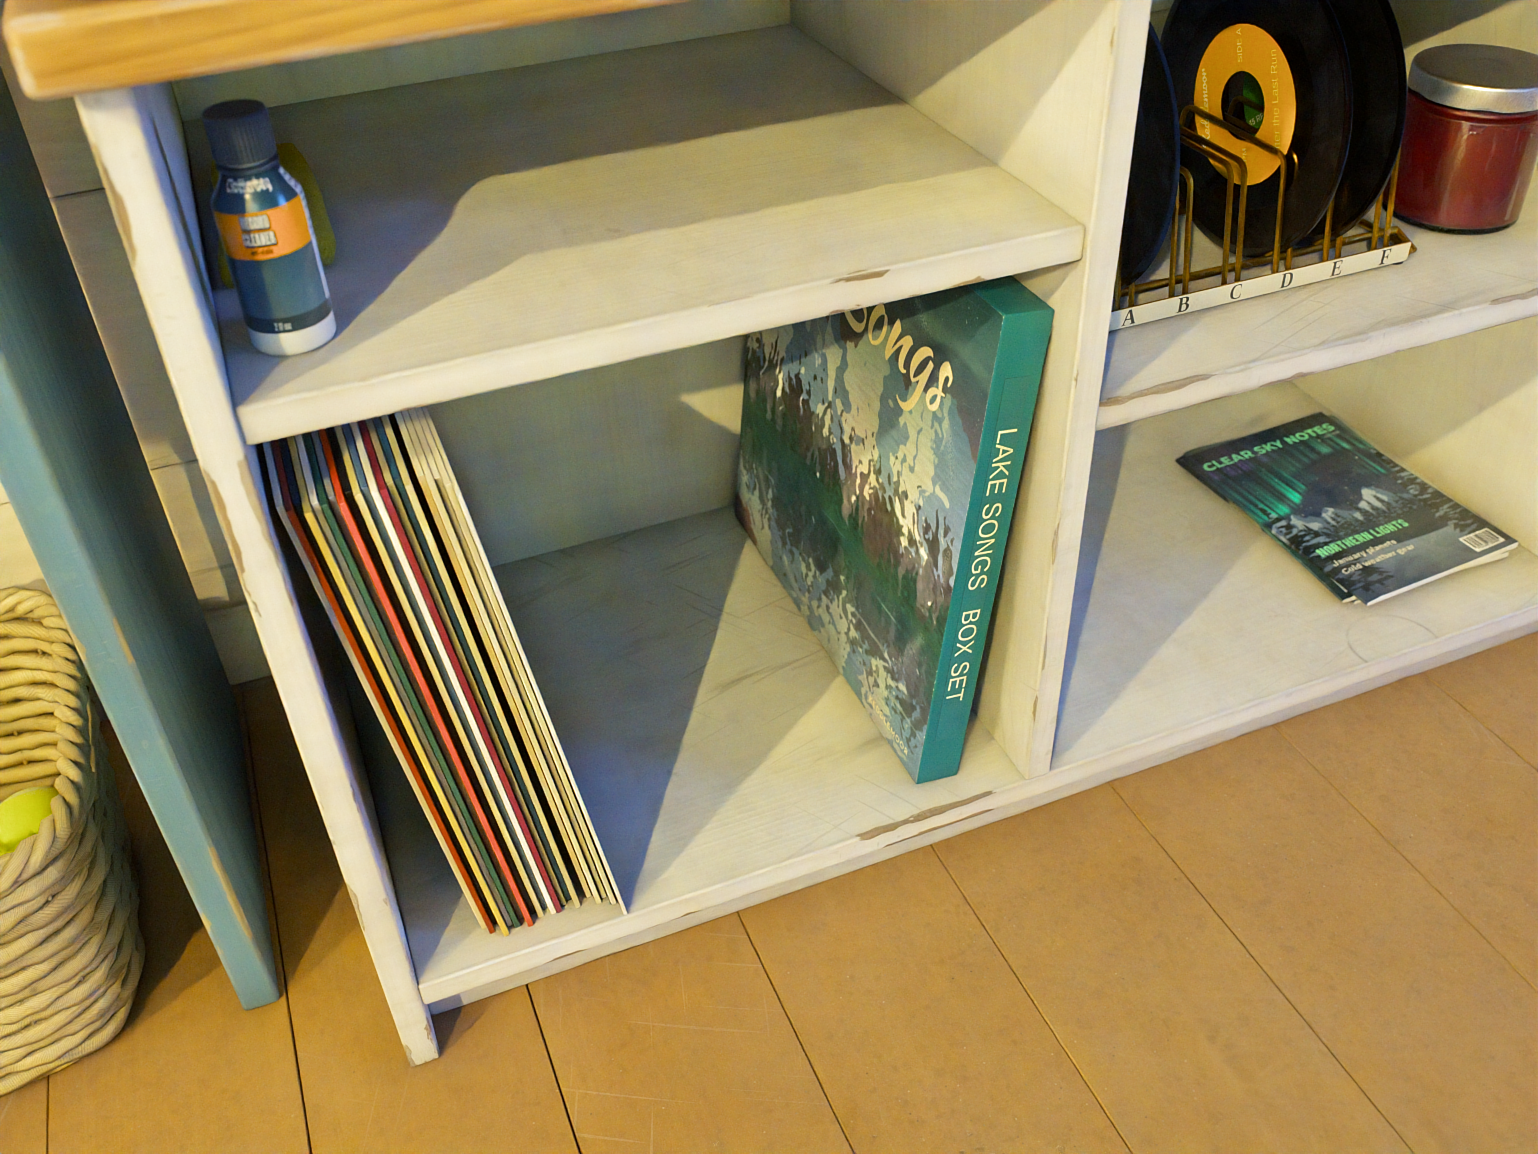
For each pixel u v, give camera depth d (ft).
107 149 1.509
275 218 1.737
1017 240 2.069
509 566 3.485
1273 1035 2.618
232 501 1.809
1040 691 2.694
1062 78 2.058
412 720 2.225
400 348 1.863
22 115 2.611
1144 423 3.913
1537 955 2.738
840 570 3.012
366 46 1.486
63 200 2.723
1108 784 3.141
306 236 1.786
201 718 2.751
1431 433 3.593
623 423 3.387
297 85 2.657
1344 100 2.348
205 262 2.071
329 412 1.804
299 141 2.499
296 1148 2.504
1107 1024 2.651
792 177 2.284
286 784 3.229
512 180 2.316
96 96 1.475
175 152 2.064
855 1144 2.476
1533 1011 2.638
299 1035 2.692
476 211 2.218
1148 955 2.772
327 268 2.070
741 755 2.935
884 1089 2.560
